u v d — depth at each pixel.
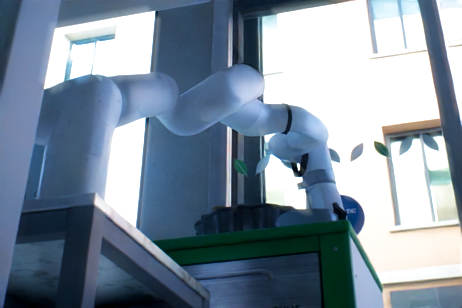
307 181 1.696
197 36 2.360
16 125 0.368
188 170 2.082
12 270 1.022
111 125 1.154
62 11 0.592
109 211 0.866
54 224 0.828
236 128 1.577
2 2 0.393
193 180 2.060
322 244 1.301
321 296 1.250
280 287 1.274
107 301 1.160
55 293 1.118
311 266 1.281
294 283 1.272
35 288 1.095
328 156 1.736
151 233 1.998
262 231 1.338
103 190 1.095
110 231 0.863
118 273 1.042
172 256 1.361
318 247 1.300
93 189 1.070
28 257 0.978
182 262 1.349
